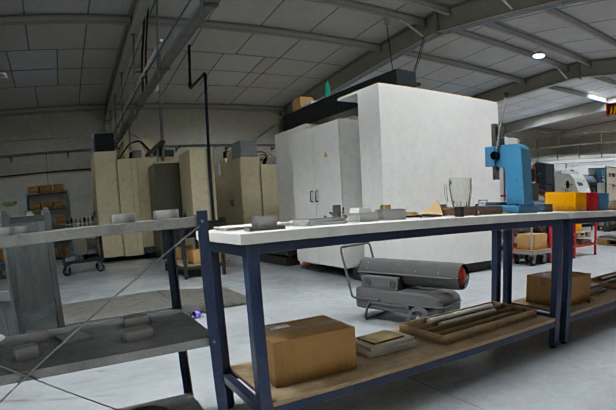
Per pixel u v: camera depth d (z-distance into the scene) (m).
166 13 7.905
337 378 2.010
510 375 2.436
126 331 1.568
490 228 2.323
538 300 3.164
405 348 2.362
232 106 14.510
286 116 8.003
